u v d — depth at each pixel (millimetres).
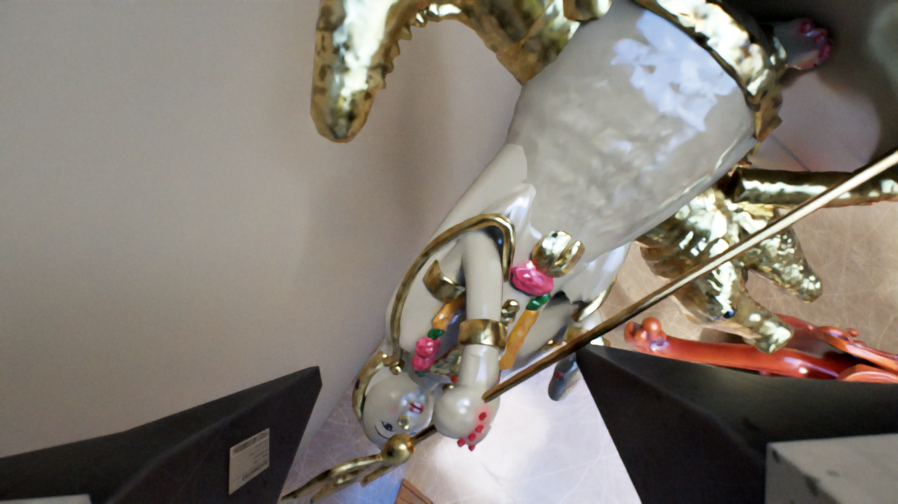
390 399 119
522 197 88
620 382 70
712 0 66
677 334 451
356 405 126
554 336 114
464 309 102
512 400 411
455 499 370
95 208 83
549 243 91
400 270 347
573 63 78
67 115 70
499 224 87
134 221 93
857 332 355
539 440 396
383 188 216
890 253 513
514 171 91
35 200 73
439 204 348
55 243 80
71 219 80
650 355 76
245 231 131
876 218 537
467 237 95
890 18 63
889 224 533
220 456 60
